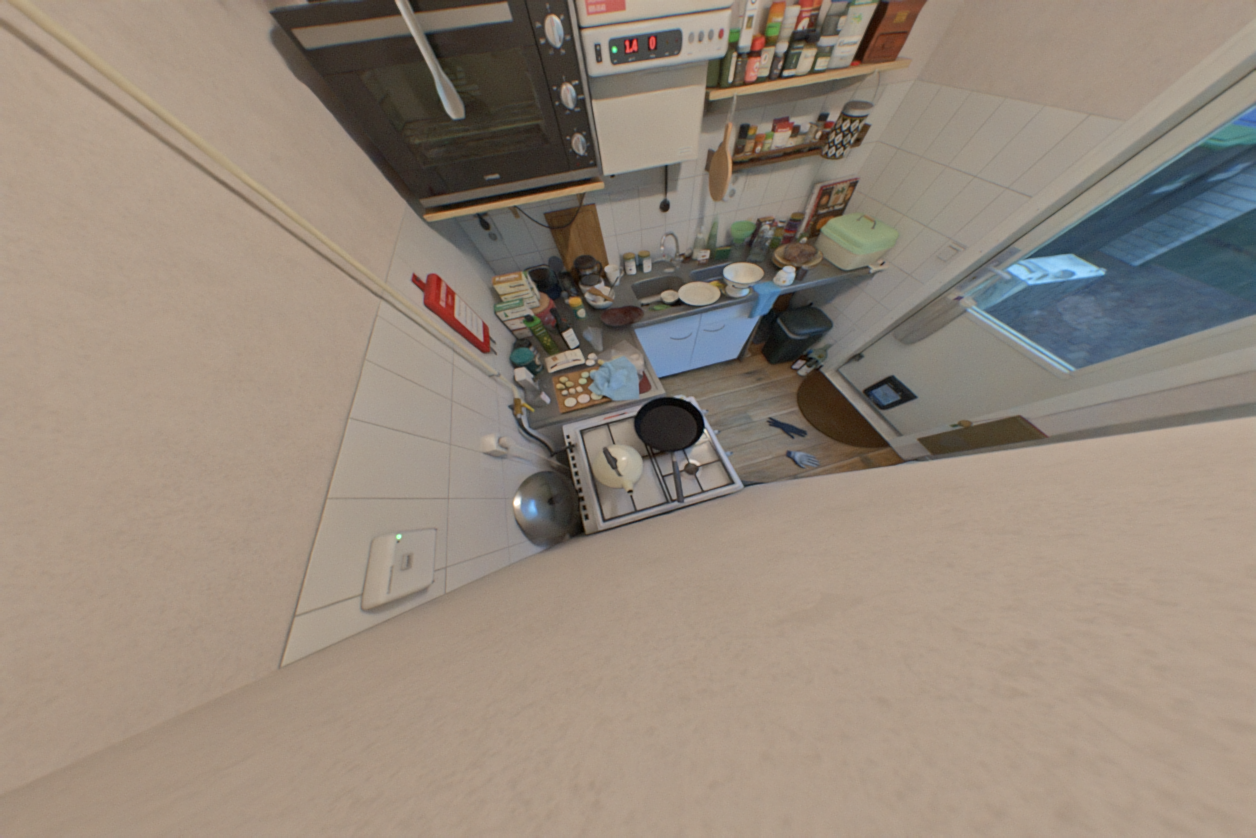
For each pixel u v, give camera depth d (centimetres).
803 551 15.0
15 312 18.2
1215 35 60.2
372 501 36.2
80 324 20.4
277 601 24.8
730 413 194.0
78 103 24.2
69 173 22.4
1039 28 78.9
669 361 178.3
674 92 79.6
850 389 197.3
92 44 26.4
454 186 72.0
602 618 13.7
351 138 61.2
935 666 5.7
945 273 118.2
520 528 69.7
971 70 92.8
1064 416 100.7
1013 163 91.3
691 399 96.0
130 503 19.7
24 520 16.2
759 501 43.7
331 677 17.0
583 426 93.1
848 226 129.2
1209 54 61.3
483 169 70.3
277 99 45.4
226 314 28.8
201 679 19.8
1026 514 11.6
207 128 33.5
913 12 79.1
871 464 168.5
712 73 81.5
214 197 31.6
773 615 9.5
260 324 31.4
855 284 158.2
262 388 29.4
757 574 13.6
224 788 8.7
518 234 119.5
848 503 23.6
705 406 198.4
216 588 21.9
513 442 71.7
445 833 5.2
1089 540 8.5
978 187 100.5
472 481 58.0
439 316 68.2
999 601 7.1
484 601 27.1
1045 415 105.5
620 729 6.5
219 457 24.6
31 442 17.2
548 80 59.6
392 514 38.2
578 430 92.6
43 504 16.9
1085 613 6.0
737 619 9.9
